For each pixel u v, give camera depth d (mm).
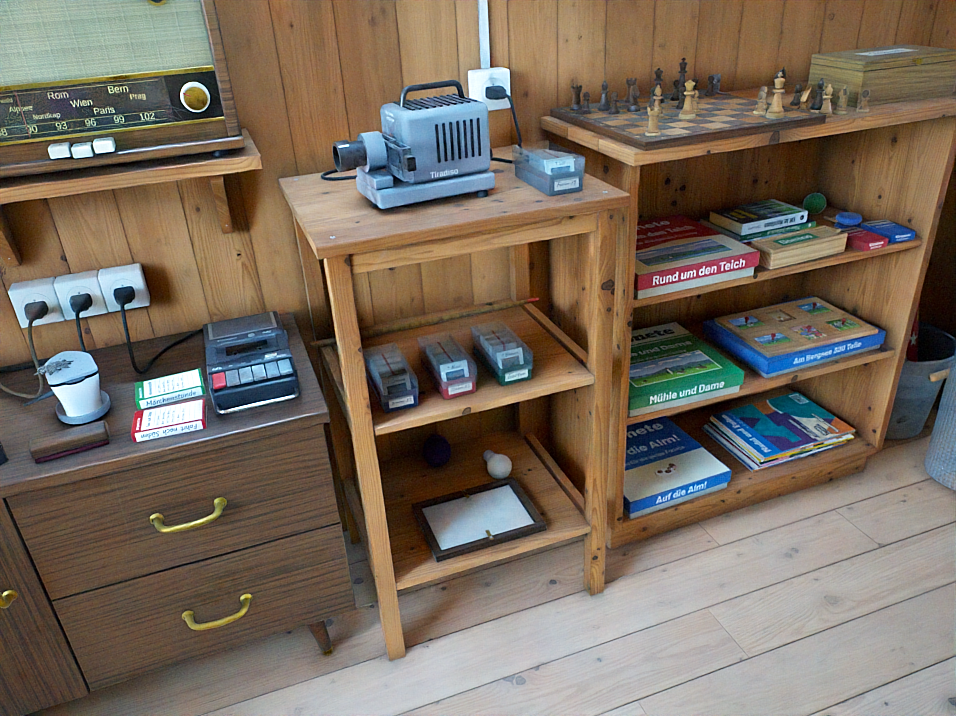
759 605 1610
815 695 1414
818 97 1475
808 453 1892
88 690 1326
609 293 1321
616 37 1574
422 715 1424
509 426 1927
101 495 1170
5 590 1185
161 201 1412
